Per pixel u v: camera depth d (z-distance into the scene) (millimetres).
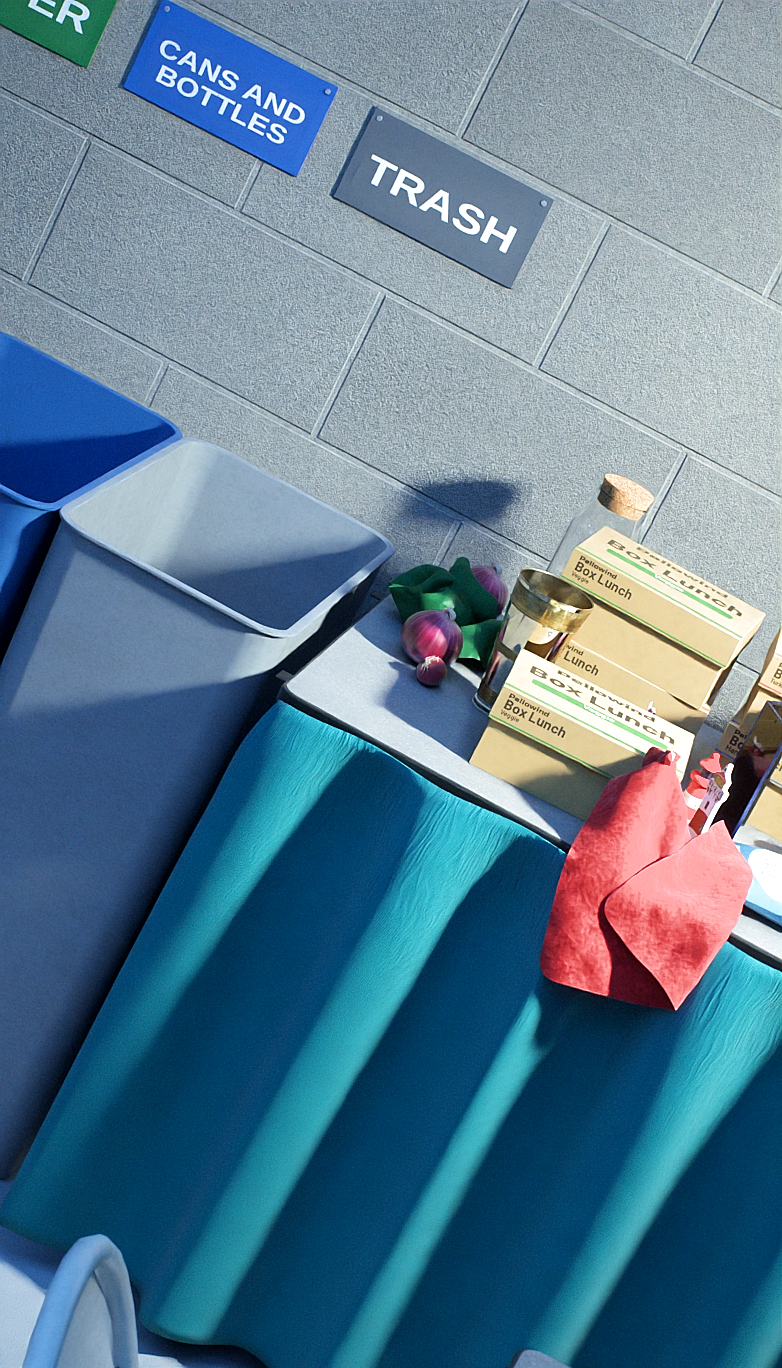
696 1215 3711
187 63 4188
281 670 3868
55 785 3856
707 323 4116
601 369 4159
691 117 4063
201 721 3792
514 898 3672
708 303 4110
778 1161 3640
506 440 4208
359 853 3698
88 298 4292
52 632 3809
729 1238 3681
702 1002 3597
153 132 4223
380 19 4123
